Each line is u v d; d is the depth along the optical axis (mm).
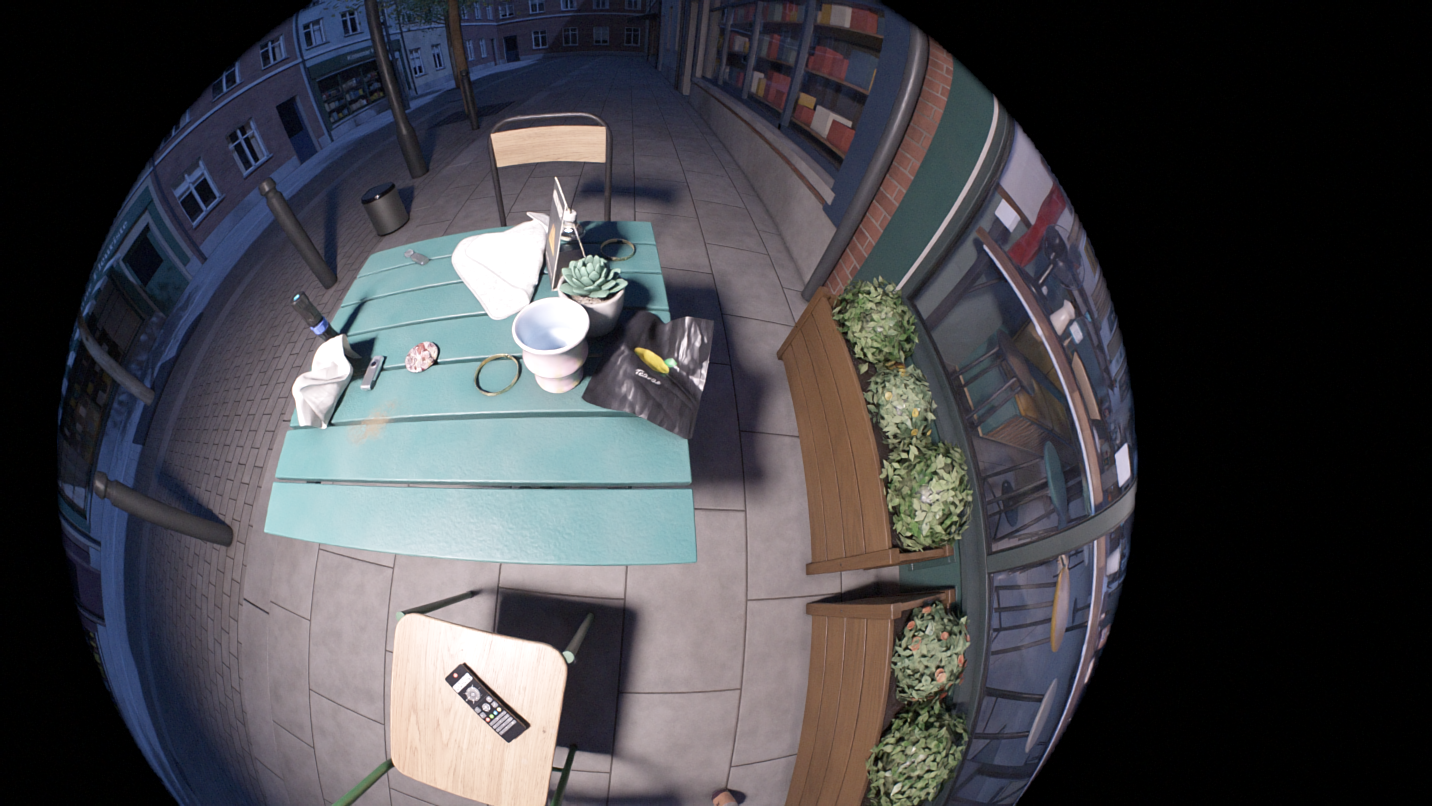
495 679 503
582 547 330
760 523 1046
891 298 697
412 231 1724
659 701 856
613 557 326
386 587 976
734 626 932
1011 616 760
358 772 698
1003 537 667
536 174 1951
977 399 1079
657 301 446
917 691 415
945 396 688
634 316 423
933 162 402
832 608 793
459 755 443
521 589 985
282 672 816
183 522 695
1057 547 221
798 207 1384
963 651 386
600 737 816
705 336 376
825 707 687
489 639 529
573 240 504
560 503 346
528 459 364
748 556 1009
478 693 478
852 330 795
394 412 389
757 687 854
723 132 2274
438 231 1691
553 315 348
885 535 632
